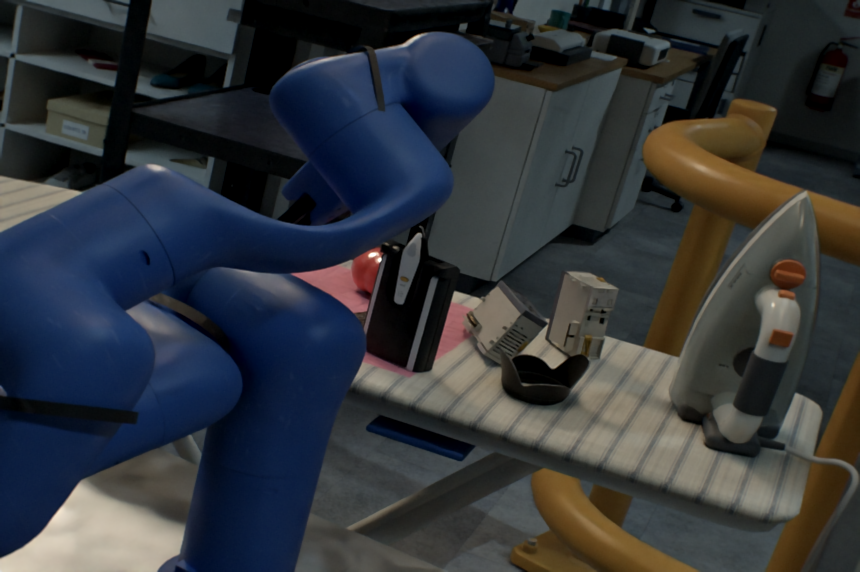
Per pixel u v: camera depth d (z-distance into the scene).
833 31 8.146
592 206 5.143
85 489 1.274
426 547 2.684
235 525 1.075
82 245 0.813
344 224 0.878
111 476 1.308
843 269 5.610
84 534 1.198
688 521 3.037
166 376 0.955
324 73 0.909
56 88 4.161
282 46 3.937
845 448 1.805
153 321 0.996
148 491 1.294
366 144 0.903
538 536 2.757
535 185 4.257
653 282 4.842
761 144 2.366
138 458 1.354
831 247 1.780
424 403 1.280
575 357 1.359
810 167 7.819
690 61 5.575
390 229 0.903
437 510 1.446
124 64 2.935
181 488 1.313
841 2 8.086
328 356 1.019
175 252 0.842
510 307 1.407
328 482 2.864
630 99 4.984
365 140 0.903
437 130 0.967
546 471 2.259
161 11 3.691
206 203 0.847
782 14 8.212
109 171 3.025
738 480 1.248
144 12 2.885
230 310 1.043
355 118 0.905
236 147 2.903
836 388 4.130
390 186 0.902
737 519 1.219
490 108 4.078
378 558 1.262
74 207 0.832
